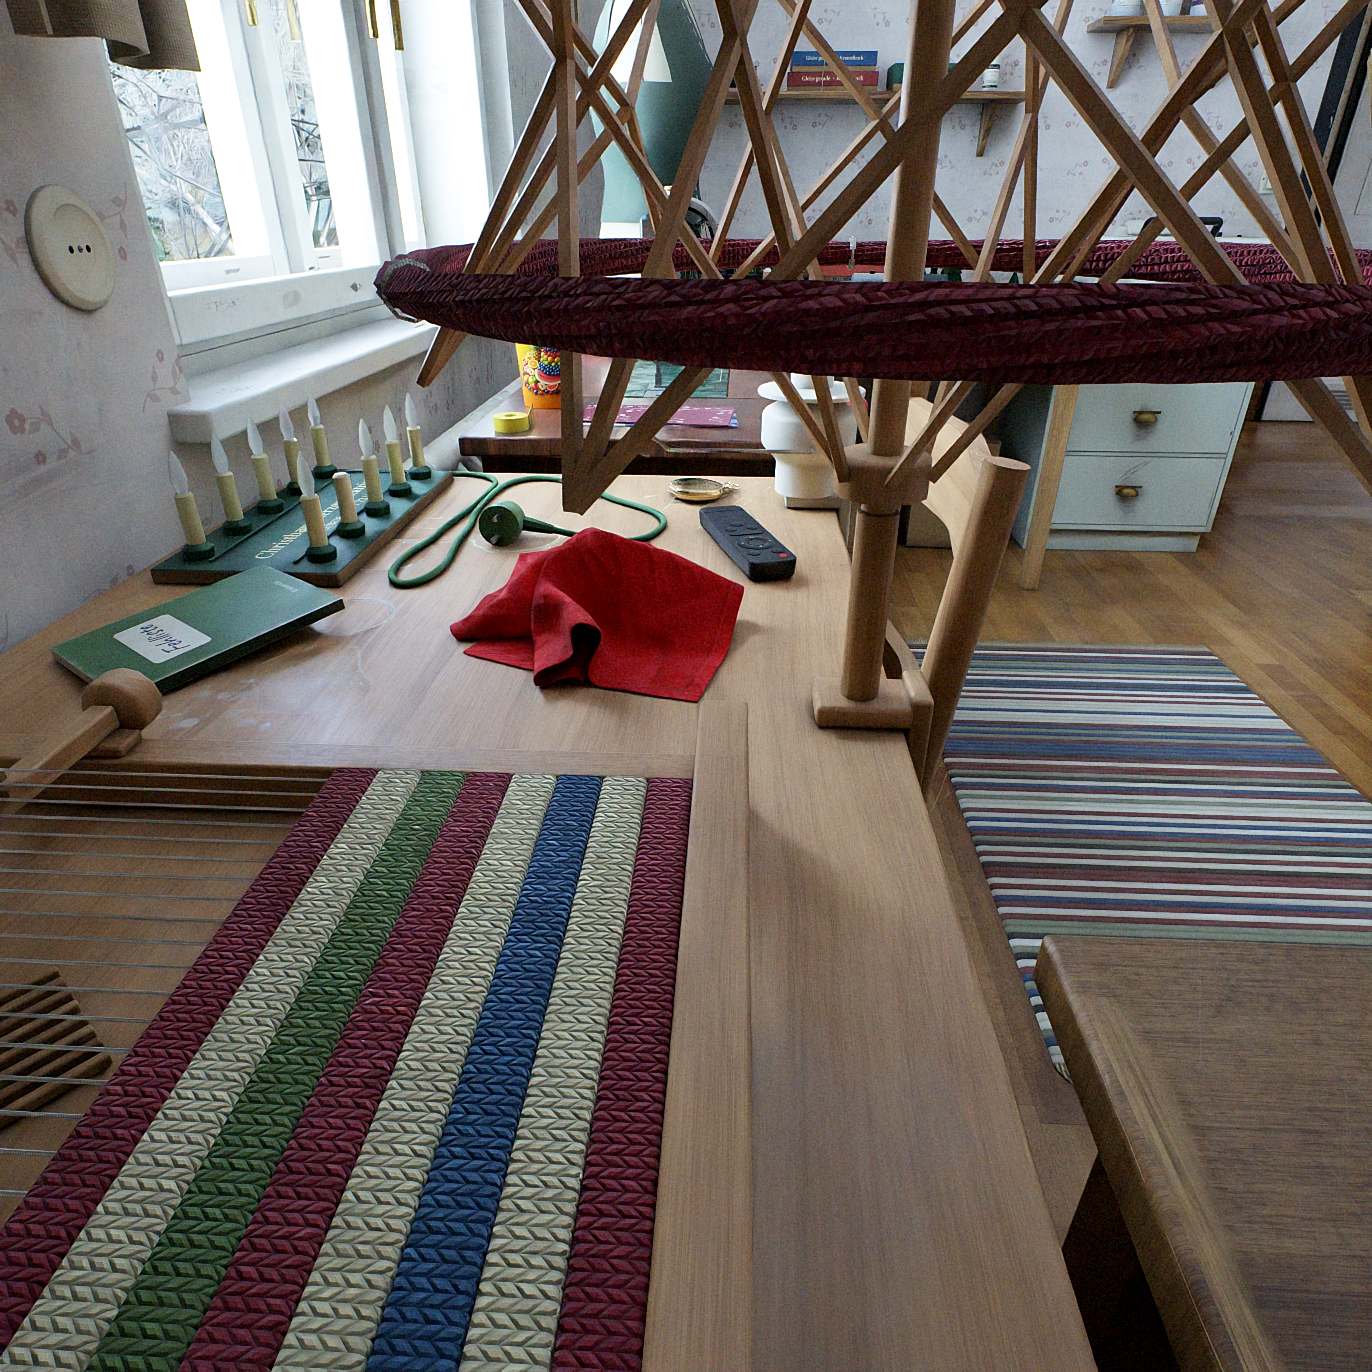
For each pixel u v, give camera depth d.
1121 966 0.334
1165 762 1.793
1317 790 1.706
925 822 0.412
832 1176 0.261
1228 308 0.191
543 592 0.546
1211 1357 0.222
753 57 2.676
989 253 0.447
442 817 0.327
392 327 1.291
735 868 0.296
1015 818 1.627
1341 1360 0.219
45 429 0.626
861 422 0.454
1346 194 4.212
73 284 0.636
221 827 0.408
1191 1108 0.281
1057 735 1.885
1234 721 1.938
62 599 0.647
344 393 1.102
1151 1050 0.300
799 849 0.395
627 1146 0.211
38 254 0.608
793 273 0.233
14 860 0.387
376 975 0.258
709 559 0.722
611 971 0.260
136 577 0.686
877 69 2.674
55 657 0.556
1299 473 3.803
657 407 0.240
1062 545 2.934
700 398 1.236
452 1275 0.185
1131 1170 0.268
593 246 0.513
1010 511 0.492
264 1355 0.172
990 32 0.220
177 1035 0.239
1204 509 2.820
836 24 2.625
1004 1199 0.255
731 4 0.247
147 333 0.731
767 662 0.558
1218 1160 0.265
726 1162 0.204
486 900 0.286
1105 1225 0.346
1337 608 2.506
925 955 0.338
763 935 0.348
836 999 0.320
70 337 0.647
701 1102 0.218
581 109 0.371
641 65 0.437
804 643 0.582
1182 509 2.824
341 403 1.094
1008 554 2.895
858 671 0.477
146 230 0.793
